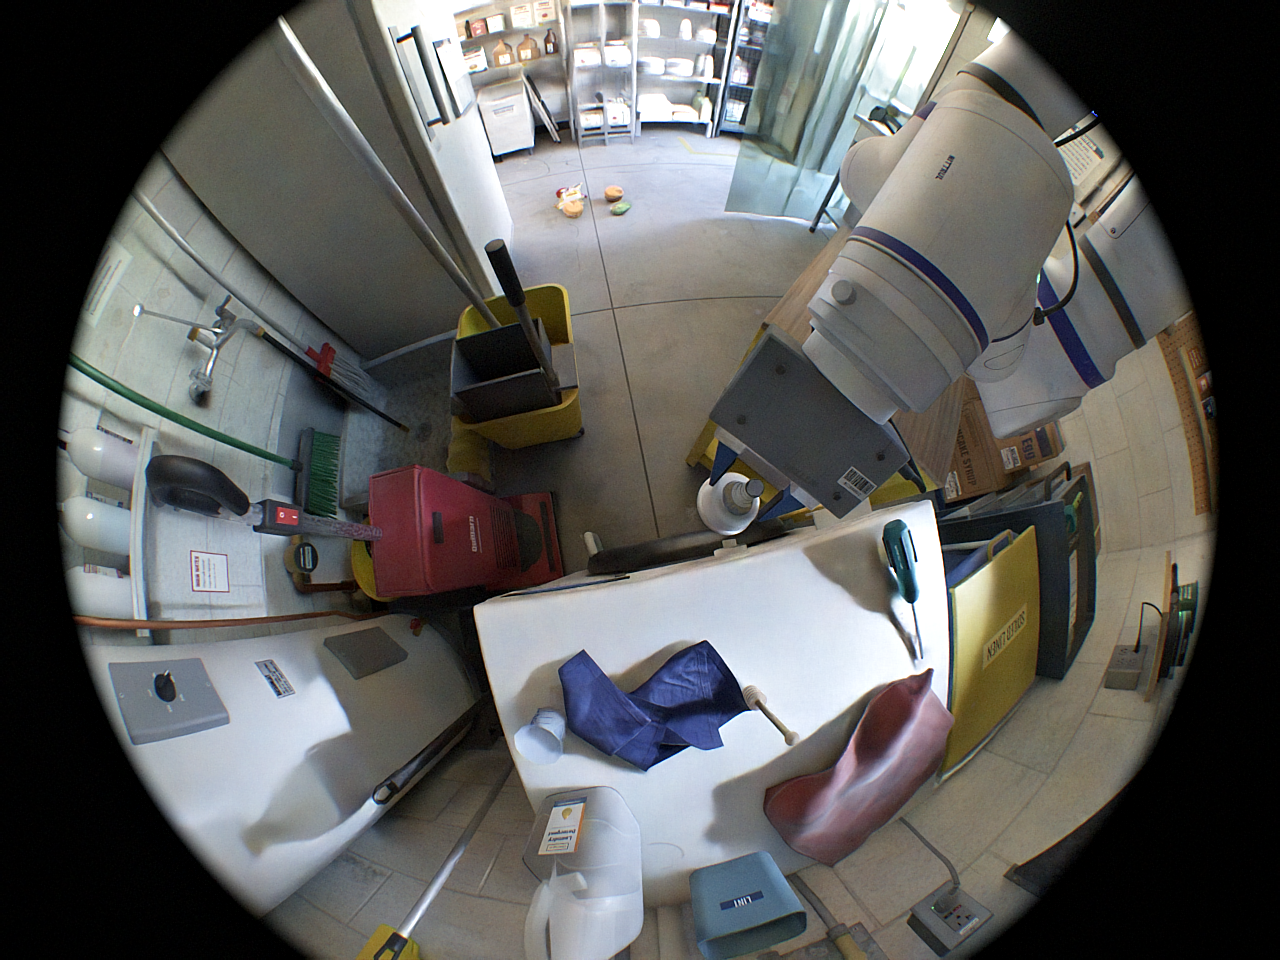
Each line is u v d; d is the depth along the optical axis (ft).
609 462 3.993
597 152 5.785
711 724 0.914
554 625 0.991
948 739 0.896
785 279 4.775
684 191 5.327
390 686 1.656
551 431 3.348
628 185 5.344
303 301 2.166
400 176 1.543
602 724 0.867
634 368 4.280
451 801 1.612
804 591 1.026
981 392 0.898
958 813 0.538
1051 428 1.553
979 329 0.287
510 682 0.940
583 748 0.892
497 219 3.517
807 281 1.513
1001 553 1.120
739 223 5.104
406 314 3.181
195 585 0.823
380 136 1.084
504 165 5.711
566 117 5.852
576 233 4.916
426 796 1.598
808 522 3.875
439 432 3.873
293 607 1.934
